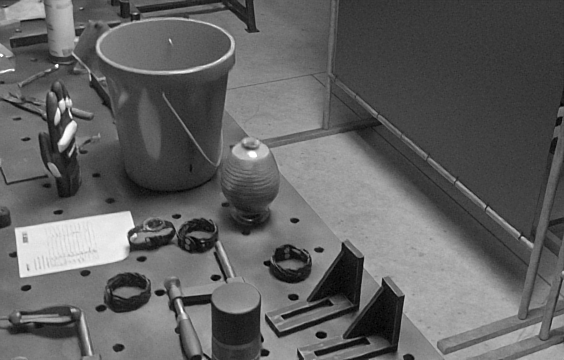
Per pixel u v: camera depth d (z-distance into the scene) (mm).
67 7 2101
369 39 3153
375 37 3111
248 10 4536
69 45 2149
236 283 1148
